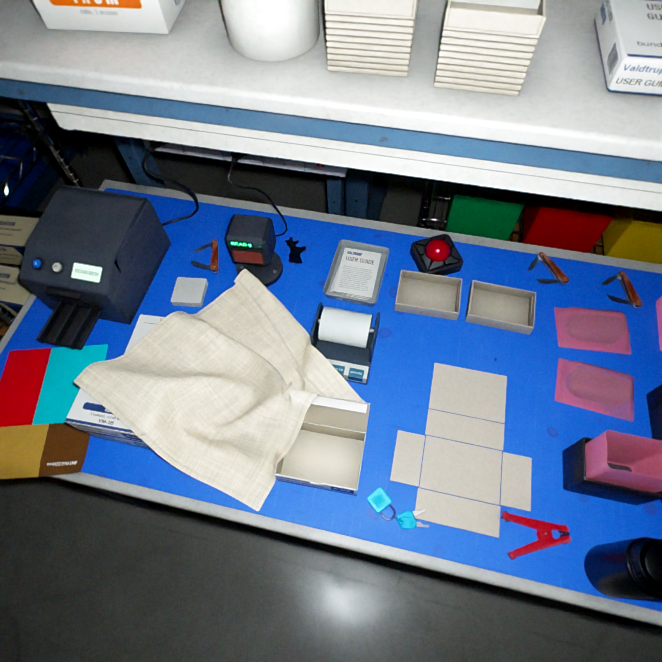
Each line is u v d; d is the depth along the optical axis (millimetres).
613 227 1507
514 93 518
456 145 557
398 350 1004
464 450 895
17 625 1547
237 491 868
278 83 543
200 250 1143
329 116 538
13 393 975
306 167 991
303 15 535
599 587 756
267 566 1616
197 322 983
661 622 757
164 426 850
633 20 519
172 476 885
